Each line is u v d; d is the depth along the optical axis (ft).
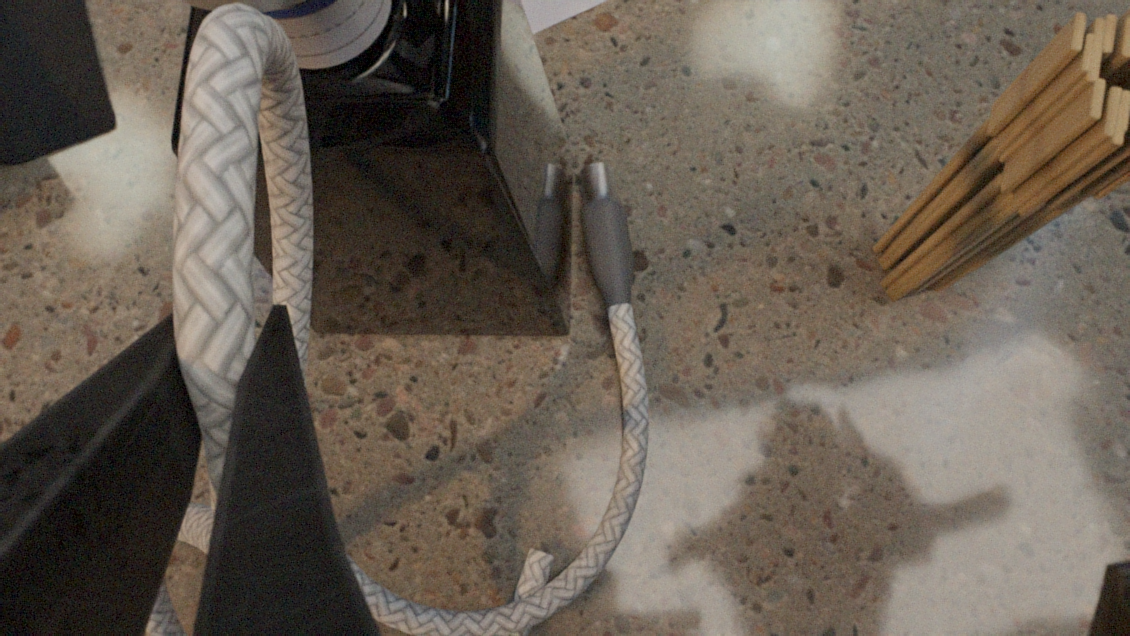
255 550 0.214
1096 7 0.944
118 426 0.252
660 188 0.905
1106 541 0.801
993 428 0.831
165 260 0.902
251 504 0.227
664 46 0.948
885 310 0.864
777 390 0.847
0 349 0.883
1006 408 0.835
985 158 0.628
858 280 0.873
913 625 0.788
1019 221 0.645
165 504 0.288
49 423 0.249
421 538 0.821
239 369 0.287
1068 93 0.514
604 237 0.846
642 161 0.914
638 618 0.797
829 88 0.929
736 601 0.798
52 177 0.931
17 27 0.976
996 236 0.680
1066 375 0.842
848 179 0.901
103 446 0.245
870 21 0.948
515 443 0.842
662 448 0.836
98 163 0.934
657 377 0.854
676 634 0.792
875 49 0.939
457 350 0.867
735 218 0.894
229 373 0.285
